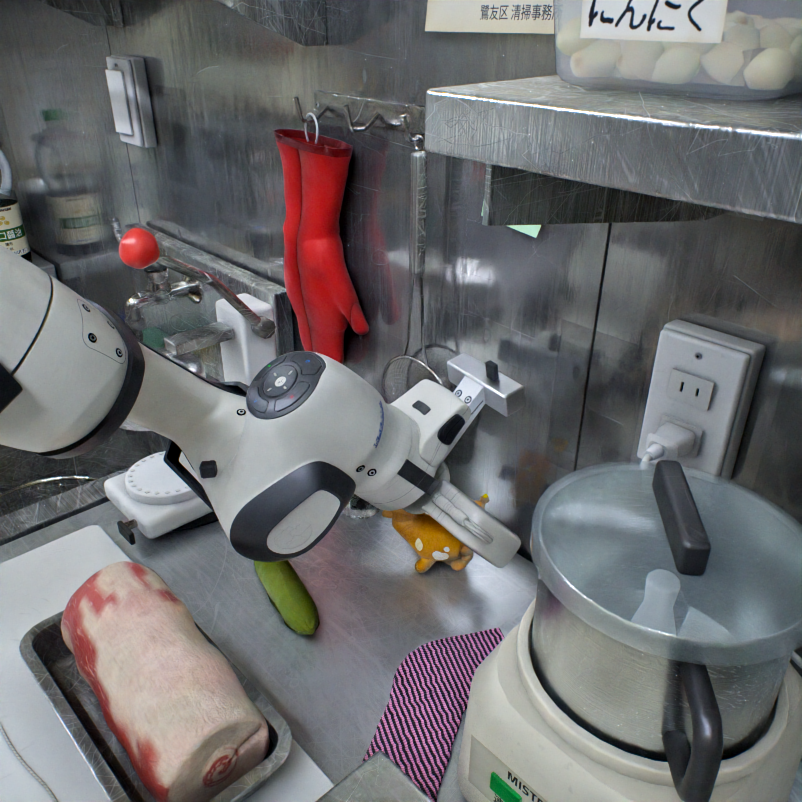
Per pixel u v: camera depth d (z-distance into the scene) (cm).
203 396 65.7
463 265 76.4
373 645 72.0
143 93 112.3
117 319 51.6
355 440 60.8
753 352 54.9
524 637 53.5
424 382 72.3
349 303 87.1
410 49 72.4
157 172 119.9
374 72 76.9
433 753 61.5
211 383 67.8
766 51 32.0
